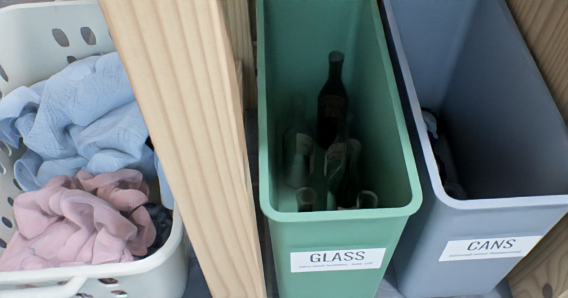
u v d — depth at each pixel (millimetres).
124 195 790
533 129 686
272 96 988
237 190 404
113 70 859
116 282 755
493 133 808
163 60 286
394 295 840
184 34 272
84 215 792
